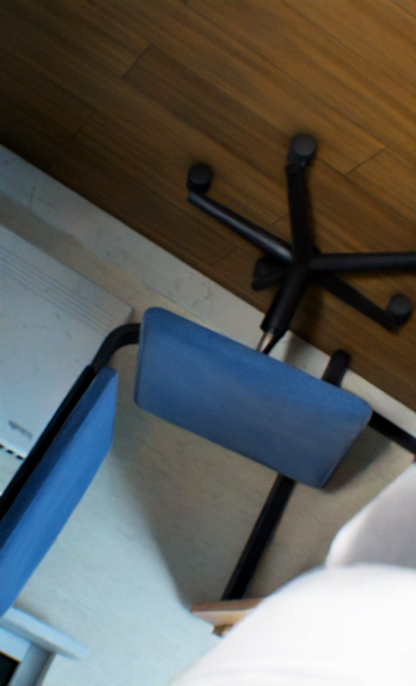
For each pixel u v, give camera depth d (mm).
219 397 2257
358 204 2374
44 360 2638
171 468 2806
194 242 2809
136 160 2598
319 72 2068
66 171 2777
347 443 2228
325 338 2945
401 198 2291
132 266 2862
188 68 2223
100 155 2646
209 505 2823
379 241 2458
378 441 3042
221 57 2151
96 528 2703
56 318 2670
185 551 2774
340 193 2368
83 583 2663
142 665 2674
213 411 2332
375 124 2127
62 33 2296
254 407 2221
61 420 2080
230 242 2735
